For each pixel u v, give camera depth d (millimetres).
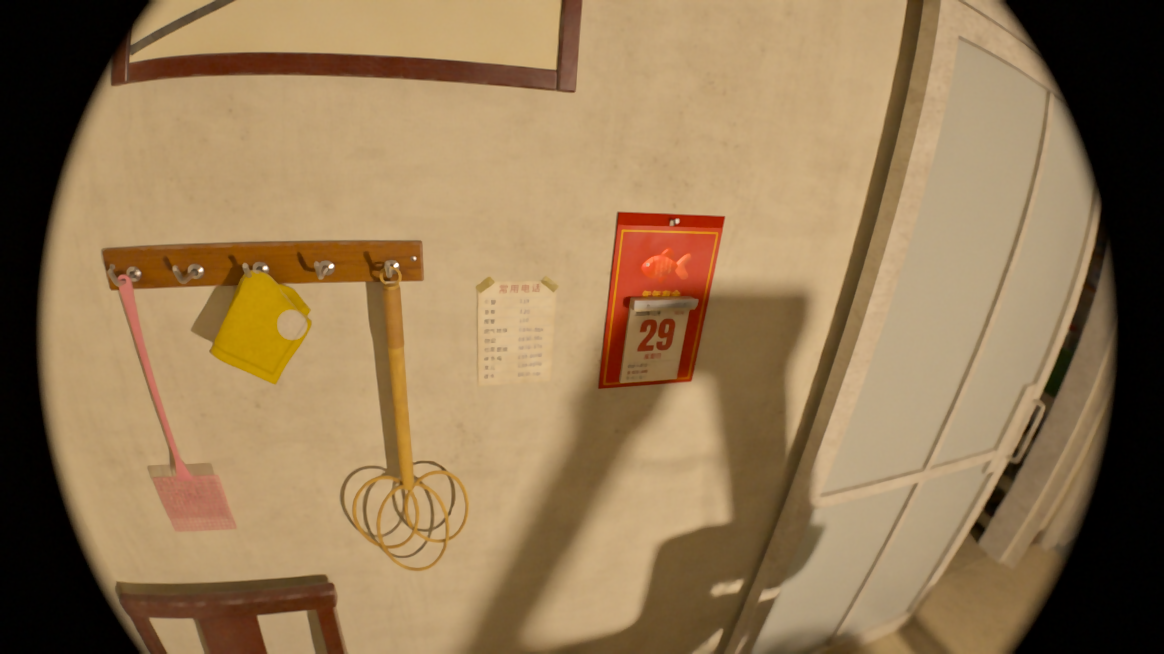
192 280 598
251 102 550
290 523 815
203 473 729
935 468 1274
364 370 740
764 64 718
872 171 860
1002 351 1170
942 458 1290
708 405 981
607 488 997
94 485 675
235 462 738
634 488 1020
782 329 954
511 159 674
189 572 797
